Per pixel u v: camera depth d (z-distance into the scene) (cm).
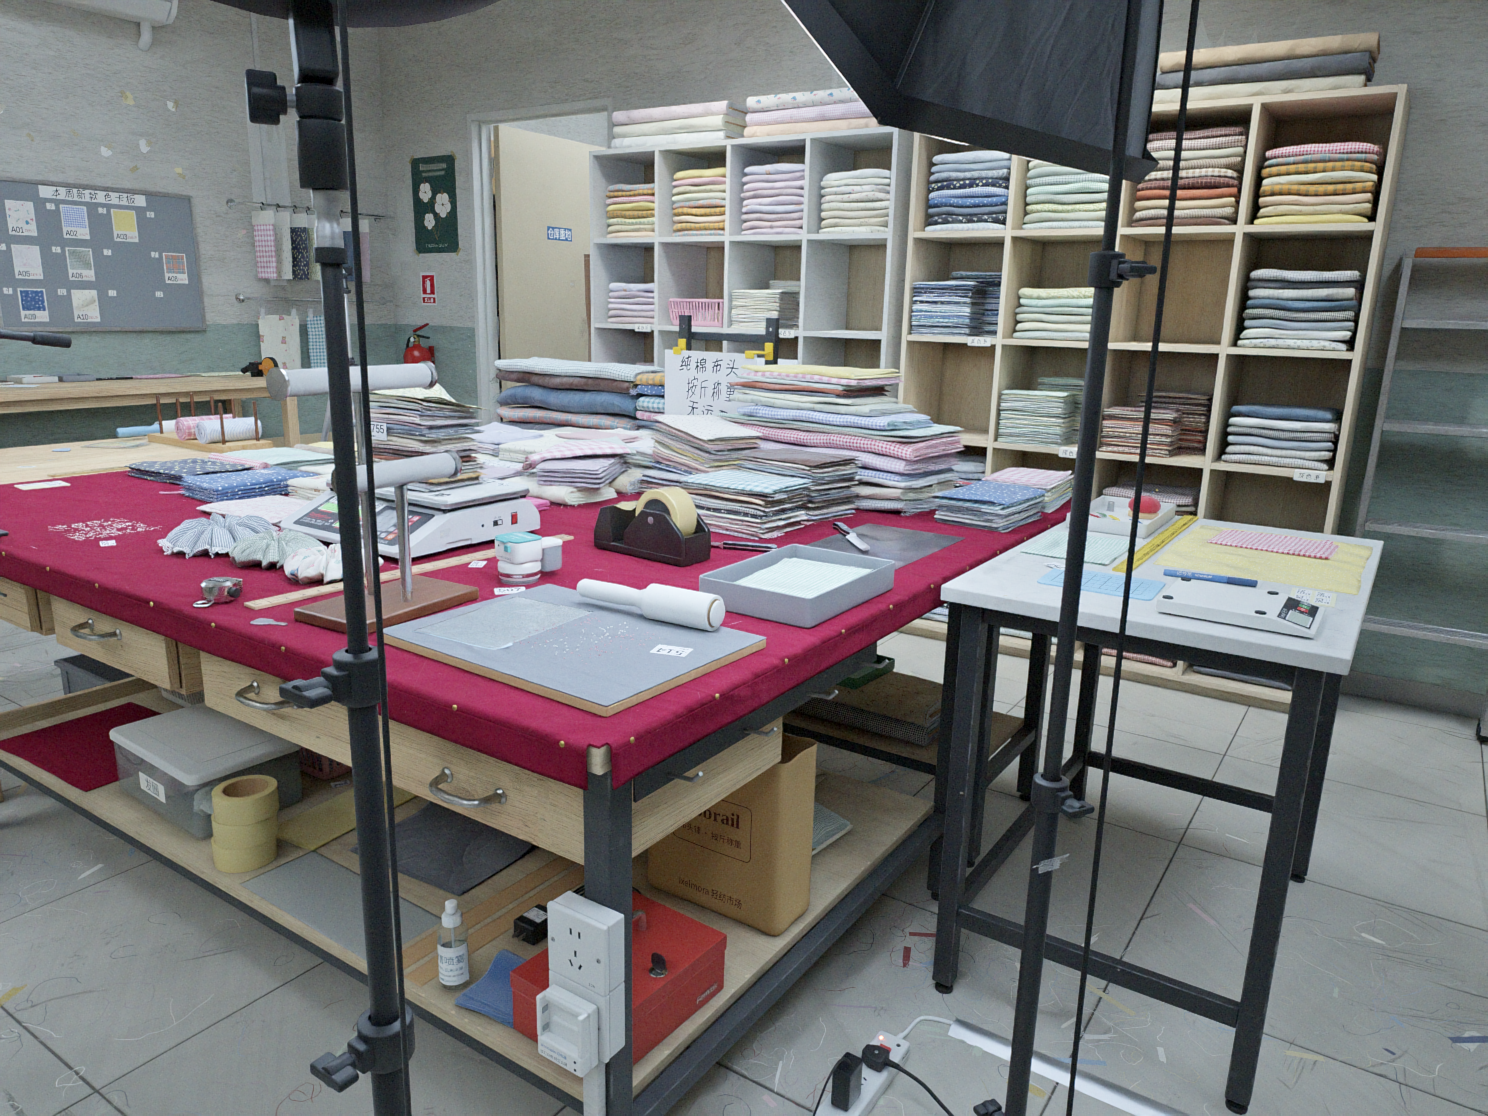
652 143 410.9
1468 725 311.9
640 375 289.3
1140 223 316.8
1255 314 304.3
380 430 181.8
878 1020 176.2
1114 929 203.9
